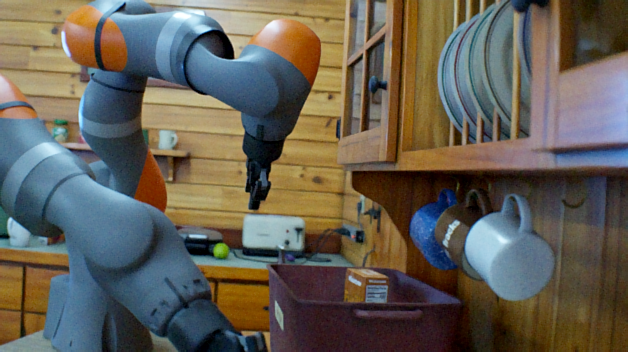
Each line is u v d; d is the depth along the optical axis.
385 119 1.044
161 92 3.176
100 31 1.133
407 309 1.013
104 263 0.755
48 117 3.127
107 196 0.796
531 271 0.670
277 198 3.183
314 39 1.025
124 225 0.767
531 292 0.676
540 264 0.669
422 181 1.511
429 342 1.020
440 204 0.963
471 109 0.900
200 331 0.739
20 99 0.964
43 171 0.863
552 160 0.515
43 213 0.819
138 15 1.151
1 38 3.135
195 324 0.745
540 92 0.505
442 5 1.038
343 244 3.108
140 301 0.766
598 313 0.889
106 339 1.350
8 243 2.606
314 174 3.204
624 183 0.859
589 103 0.427
